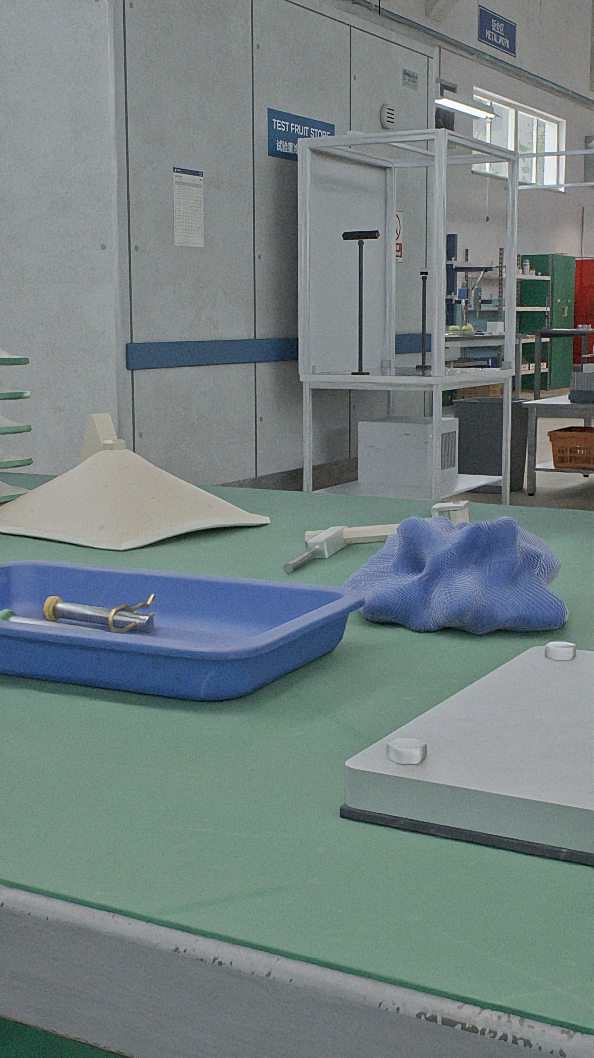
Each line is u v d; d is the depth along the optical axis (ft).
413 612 2.122
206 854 1.236
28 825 1.308
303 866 1.208
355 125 21.700
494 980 0.999
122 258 16.689
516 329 60.600
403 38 22.965
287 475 20.603
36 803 1.367
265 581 2.077
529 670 1.666
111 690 1.780
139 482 3.051
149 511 2.969
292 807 1.353
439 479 19.081
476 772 1.295
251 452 19.663
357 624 2.155
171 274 17.612
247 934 1.076
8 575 2.226
